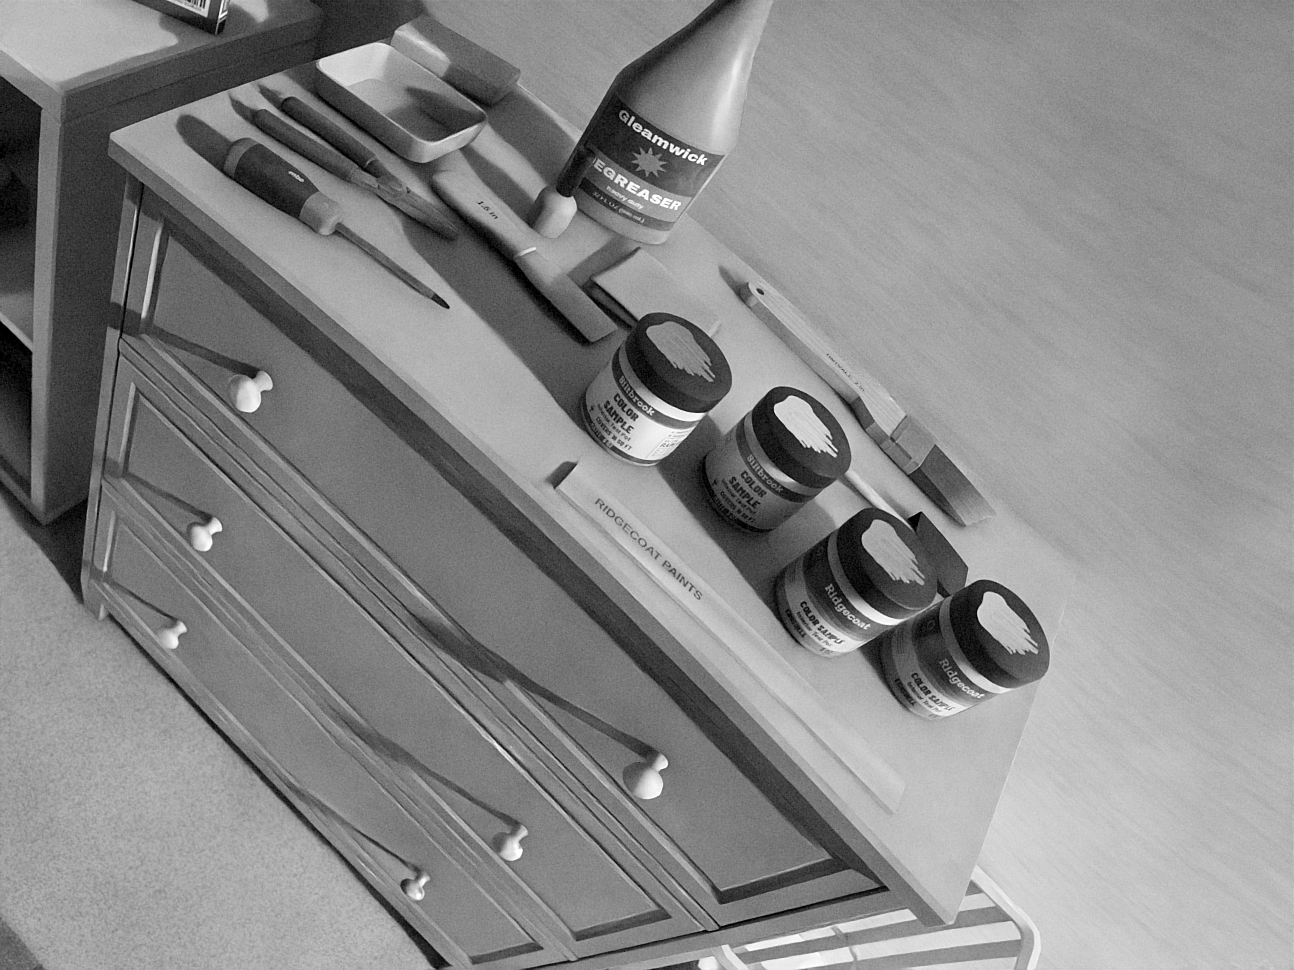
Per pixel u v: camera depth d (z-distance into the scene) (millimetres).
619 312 641
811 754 510
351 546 747
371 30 874
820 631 526
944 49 554
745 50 554
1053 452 646
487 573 646
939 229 617
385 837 1042
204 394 768
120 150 623
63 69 733
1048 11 514
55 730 1241
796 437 516
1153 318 559
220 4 772
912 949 1067
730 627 533
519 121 747
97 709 1267
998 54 538
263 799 1262
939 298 645
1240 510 587
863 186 638
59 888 1151
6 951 1090
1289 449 555
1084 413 616
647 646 569
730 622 535
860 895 545
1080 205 552
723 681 521
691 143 608
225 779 1263
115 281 757
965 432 689
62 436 1202
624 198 668
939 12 545
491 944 1010
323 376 646
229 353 709
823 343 685
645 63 593
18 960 1089
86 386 1147
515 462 555
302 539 794
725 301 695
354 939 1202
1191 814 725
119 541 1083
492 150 713
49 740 1233
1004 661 477
